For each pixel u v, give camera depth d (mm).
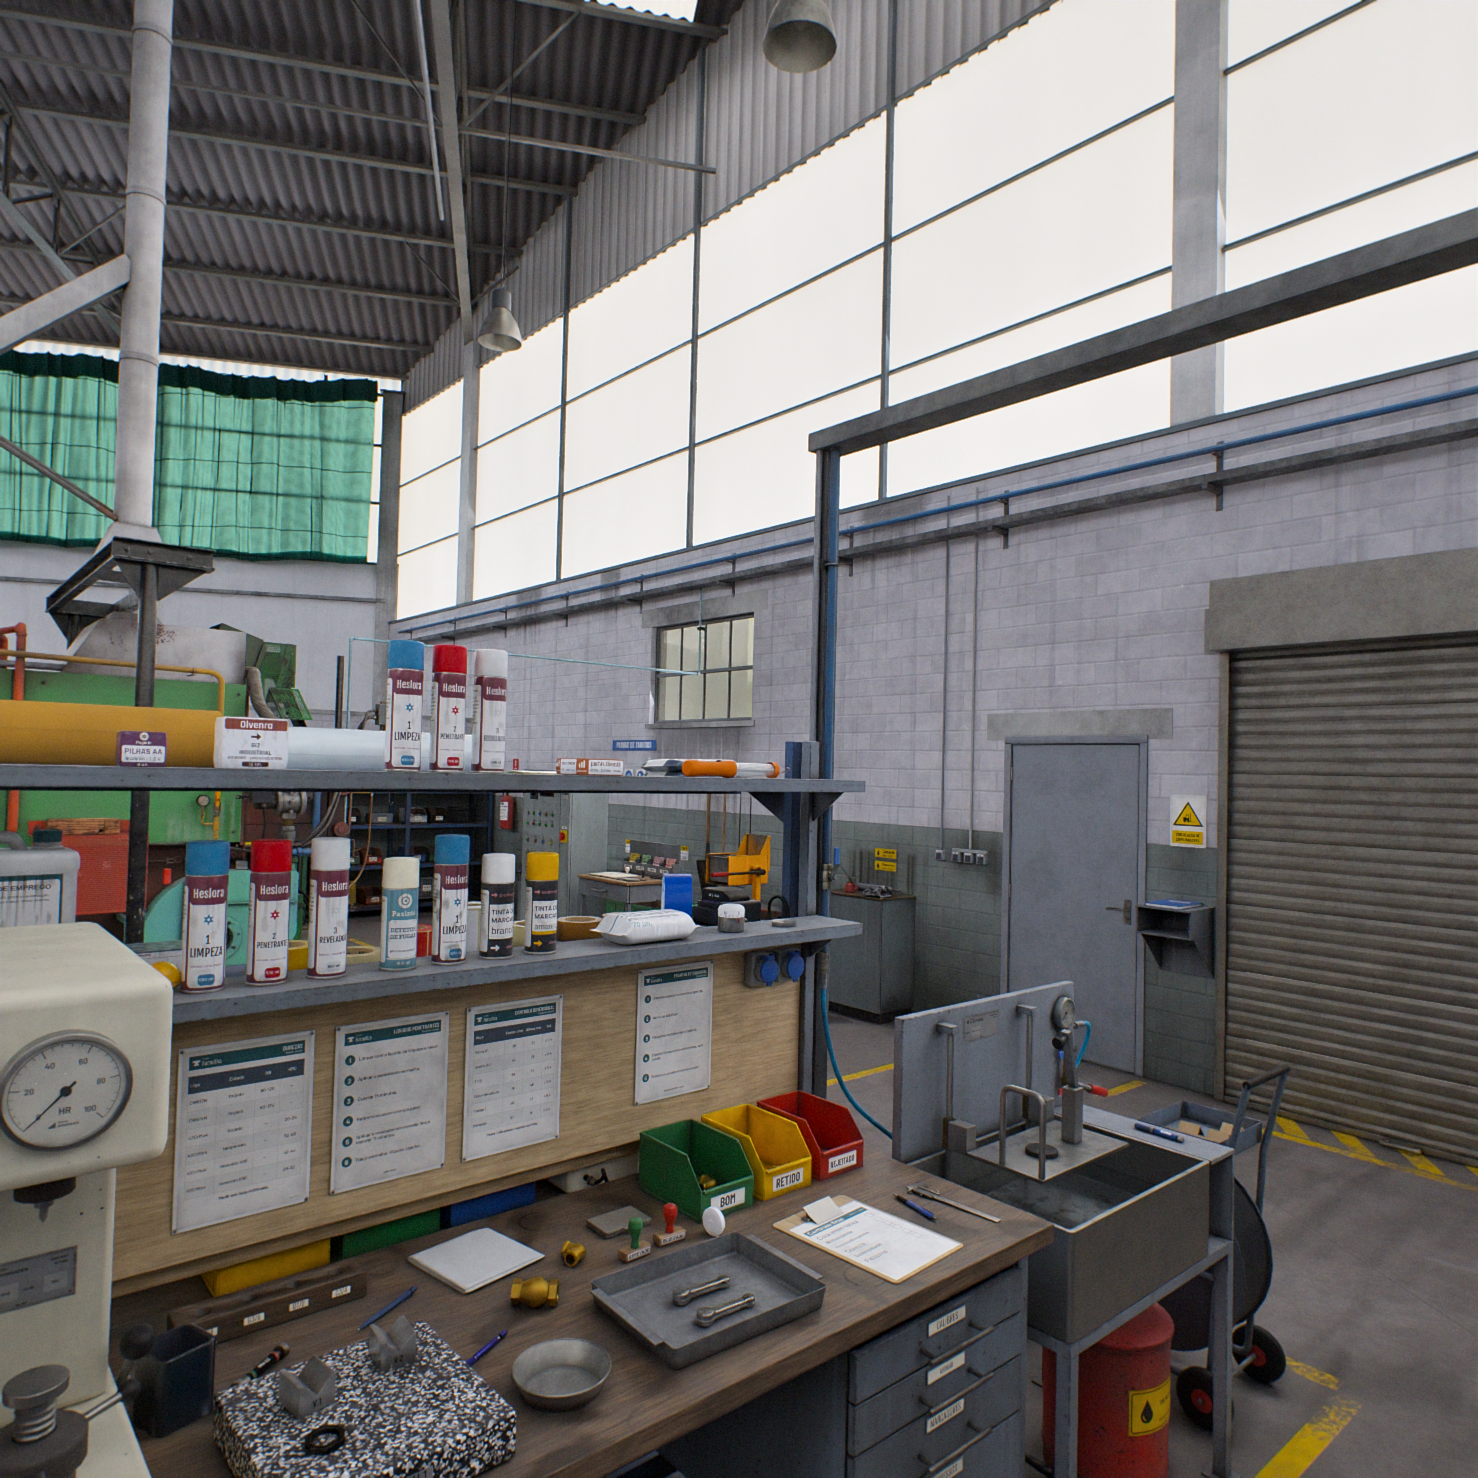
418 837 12780
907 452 8034
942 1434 1917
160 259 6103
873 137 8442
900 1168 2392
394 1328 1497
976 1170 2695
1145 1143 2714
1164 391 6428
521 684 12457
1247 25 6113
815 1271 1888
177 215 12506
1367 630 5187
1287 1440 2813
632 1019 2304
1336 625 5299
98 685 5534
